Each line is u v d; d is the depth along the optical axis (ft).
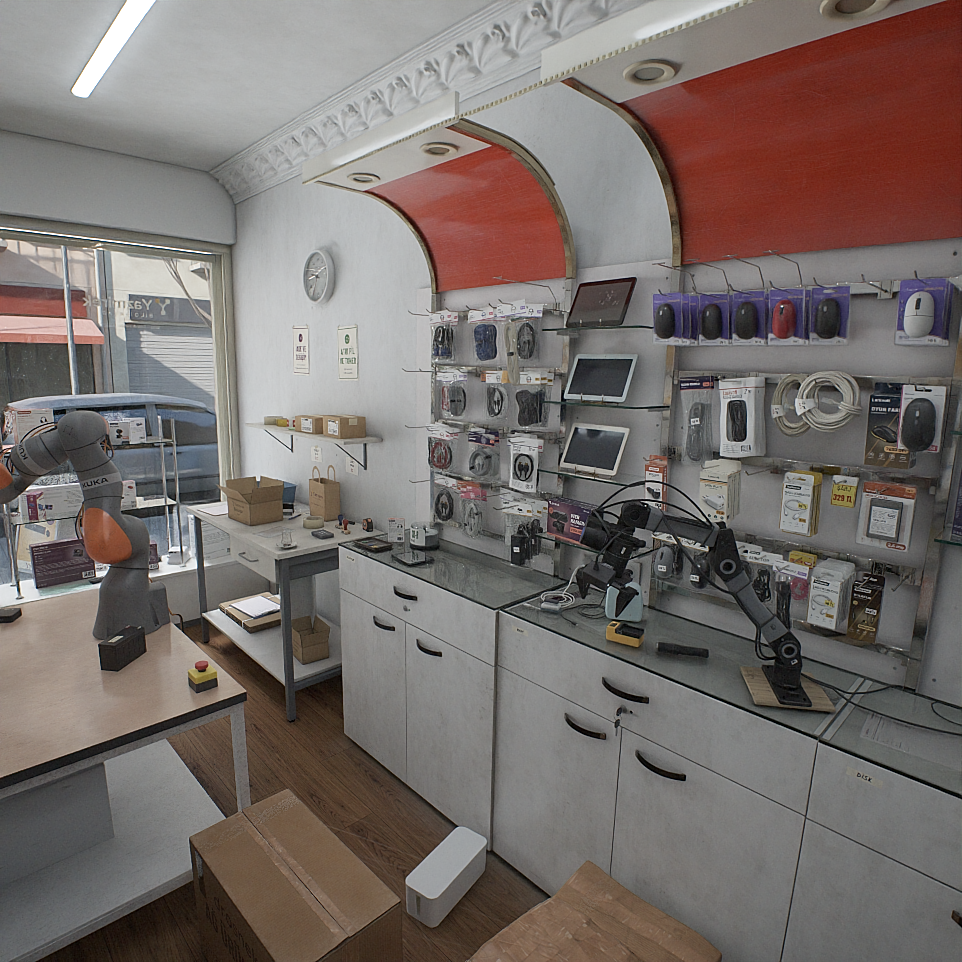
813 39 3.868
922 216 4.565
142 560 7.430
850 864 4.202
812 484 5.002
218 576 13.588
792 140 4.842
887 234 4.760
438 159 6.469
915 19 3.576
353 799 8.139
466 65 7.761
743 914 4.864
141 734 5.441
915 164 4.449
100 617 7.195
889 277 4.839
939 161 4.342
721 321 5.520
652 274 6.372
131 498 12.614
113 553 6.969
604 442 6.740
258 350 13.554
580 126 6.870
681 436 6.344
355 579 8.645
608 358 6.660
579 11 6.470
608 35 4.174
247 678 11.251
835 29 3.735
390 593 8.033
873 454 4.771
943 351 4.634
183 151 11.835
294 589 11.205
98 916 5.385
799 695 4.744
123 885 5.738
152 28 7.357
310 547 9.611
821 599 5.021
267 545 9.659
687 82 4.585
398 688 8.156
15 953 4.958
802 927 4.498
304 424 10.995
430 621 7.462
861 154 4.631
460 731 7.276
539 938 4.781
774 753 4.549
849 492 4.970
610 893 5.431
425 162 6.572
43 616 7.756
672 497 6.498
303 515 11.647
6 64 8.166
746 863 4.803
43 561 11.710
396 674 8.152
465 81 7.957
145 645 6.871
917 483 4.802
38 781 4.909
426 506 9.618
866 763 4.067
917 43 3.768
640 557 6.505
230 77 8.712
